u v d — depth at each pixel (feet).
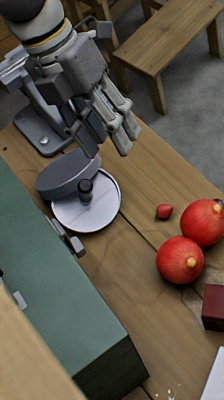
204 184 3.704
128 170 3.838
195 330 3.219
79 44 2.643
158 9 8.278
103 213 3.660
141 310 3.321
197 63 8.133
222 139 7.399
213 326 3.159
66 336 2.721
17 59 3.934
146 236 3.565
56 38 2.593
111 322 2.727
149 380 3.110
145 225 3.606
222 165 7.195
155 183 3.757
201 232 3.293
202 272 3.392
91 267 3.505
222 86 7.855
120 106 2.840
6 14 2.523
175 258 3.203
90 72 2.678
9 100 8.242
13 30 2.622
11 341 0.966
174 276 3.220
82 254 3.301
